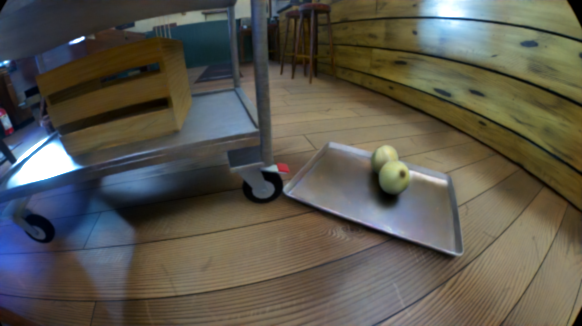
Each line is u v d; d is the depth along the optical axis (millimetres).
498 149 713
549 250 276
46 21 185
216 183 573
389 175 475
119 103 321
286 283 330
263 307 292
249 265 360
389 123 971
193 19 3608
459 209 452
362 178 584
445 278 303
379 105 1246
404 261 349
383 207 480
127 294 281
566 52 297
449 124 1003
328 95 1425
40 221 301
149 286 303
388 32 1250
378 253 372
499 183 532
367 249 382
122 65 287
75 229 388
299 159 678
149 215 458
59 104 266
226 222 451
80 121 365
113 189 541
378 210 472
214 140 342
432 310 257
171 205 493
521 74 519
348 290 313
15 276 222
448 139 831
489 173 587
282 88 1629
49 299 220
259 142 374
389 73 1372
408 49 1132
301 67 3021
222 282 328
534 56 435
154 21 3342
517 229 359
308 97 1367
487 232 374
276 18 3818
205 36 3903
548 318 157
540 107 472
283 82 1869
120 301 266
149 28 3385
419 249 368
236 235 420
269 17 4049
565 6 223
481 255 326
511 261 292
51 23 206
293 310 288
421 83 1115
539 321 164
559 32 294
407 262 347
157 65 3893
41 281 243
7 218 223
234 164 397
